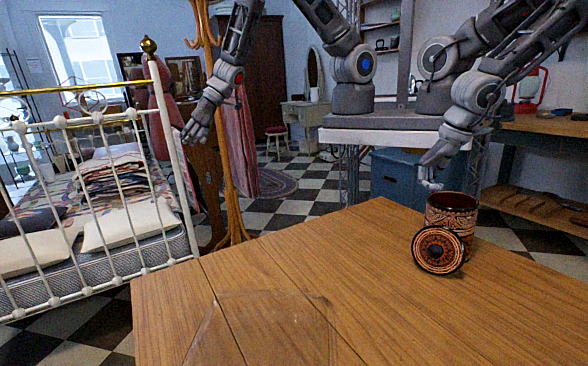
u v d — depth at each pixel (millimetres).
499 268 648
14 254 1195
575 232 1691
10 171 3847
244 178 1635
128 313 1668
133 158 1916
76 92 3916
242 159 1578
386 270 670
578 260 1797
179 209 1729
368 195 2911
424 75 841
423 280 631
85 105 4059
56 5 3886
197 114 853
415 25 2788
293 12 4473
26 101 4114
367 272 669
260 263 730
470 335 499
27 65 3937
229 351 505
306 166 3919
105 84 1094
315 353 489
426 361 462
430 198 701
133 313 605
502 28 687
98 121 1109
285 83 5115
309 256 742
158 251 1406
